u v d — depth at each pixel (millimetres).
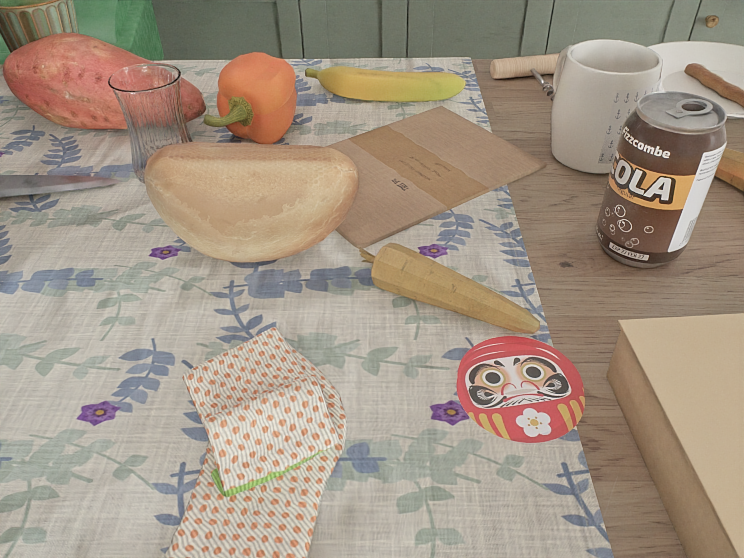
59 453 356
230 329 428
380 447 355
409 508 327
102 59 599
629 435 360
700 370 336
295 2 1746
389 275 435
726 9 1754
